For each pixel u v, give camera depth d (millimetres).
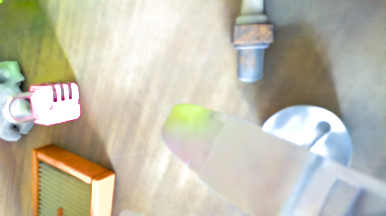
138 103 233
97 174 255
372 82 156
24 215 353
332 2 157
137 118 237
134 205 261
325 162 88
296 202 92
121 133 249
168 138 142
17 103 281
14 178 345
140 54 222
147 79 224
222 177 105
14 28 284
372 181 80
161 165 237
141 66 224
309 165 88
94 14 234
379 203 76
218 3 185
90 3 233
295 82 174
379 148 162
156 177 242
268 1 171
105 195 260
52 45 264
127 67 230
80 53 251
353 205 83
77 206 274
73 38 251
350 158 154
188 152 127
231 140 106
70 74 262
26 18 273
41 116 236
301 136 163
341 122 153
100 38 237
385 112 157
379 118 158
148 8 210
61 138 288
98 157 269
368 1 149
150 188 248
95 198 251
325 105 170
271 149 95
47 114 237
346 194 175
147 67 222
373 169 165
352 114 164
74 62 256
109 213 274
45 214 296
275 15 171
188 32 199
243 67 170
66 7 246
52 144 293
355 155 168
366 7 150
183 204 235
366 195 80
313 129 159
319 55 165
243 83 189
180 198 235
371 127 161
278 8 170
